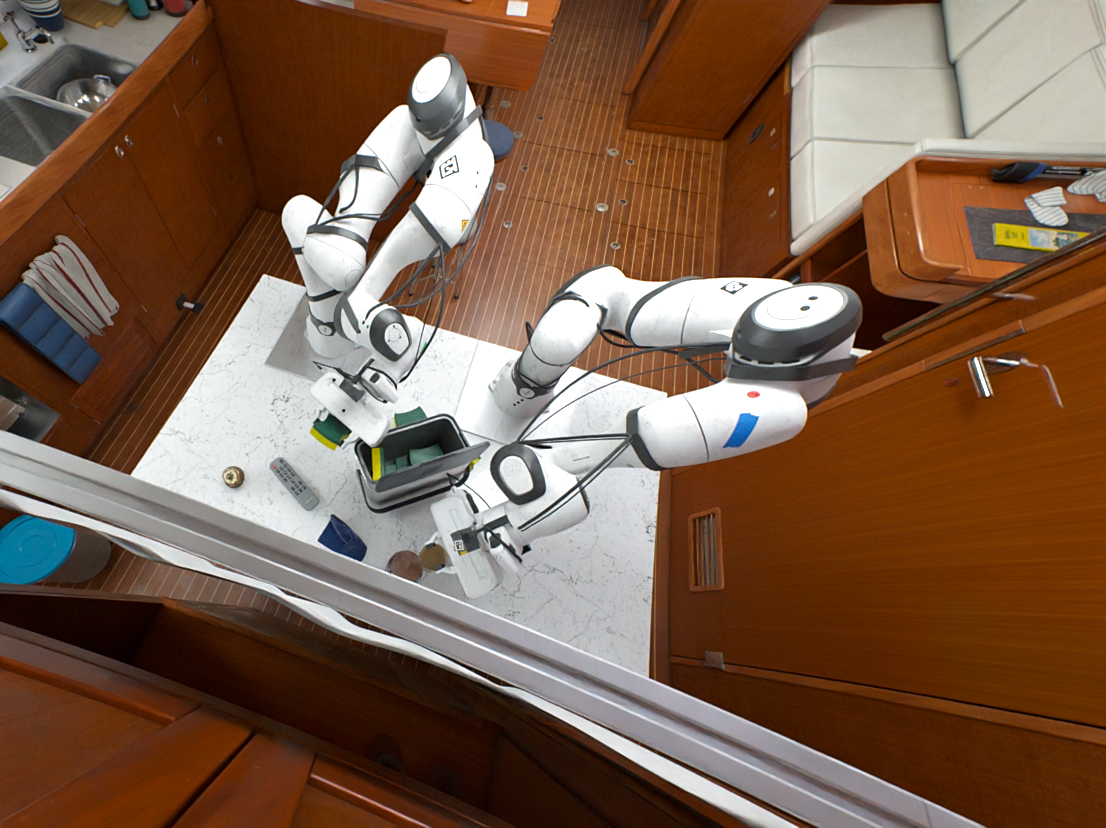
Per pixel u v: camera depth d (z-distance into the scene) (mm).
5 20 1625
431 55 1783
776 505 1449
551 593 950
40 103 1606
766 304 559
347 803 271
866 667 1113
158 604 860
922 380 1199
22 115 1658
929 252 1521
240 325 1249
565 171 2955
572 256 2623
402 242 788
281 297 1299
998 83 2204
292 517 1007
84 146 1513
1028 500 970
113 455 1993
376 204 851
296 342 1217
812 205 2106
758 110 2855
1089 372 968
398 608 317
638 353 692
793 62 2714
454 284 2393
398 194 2331
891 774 1037
